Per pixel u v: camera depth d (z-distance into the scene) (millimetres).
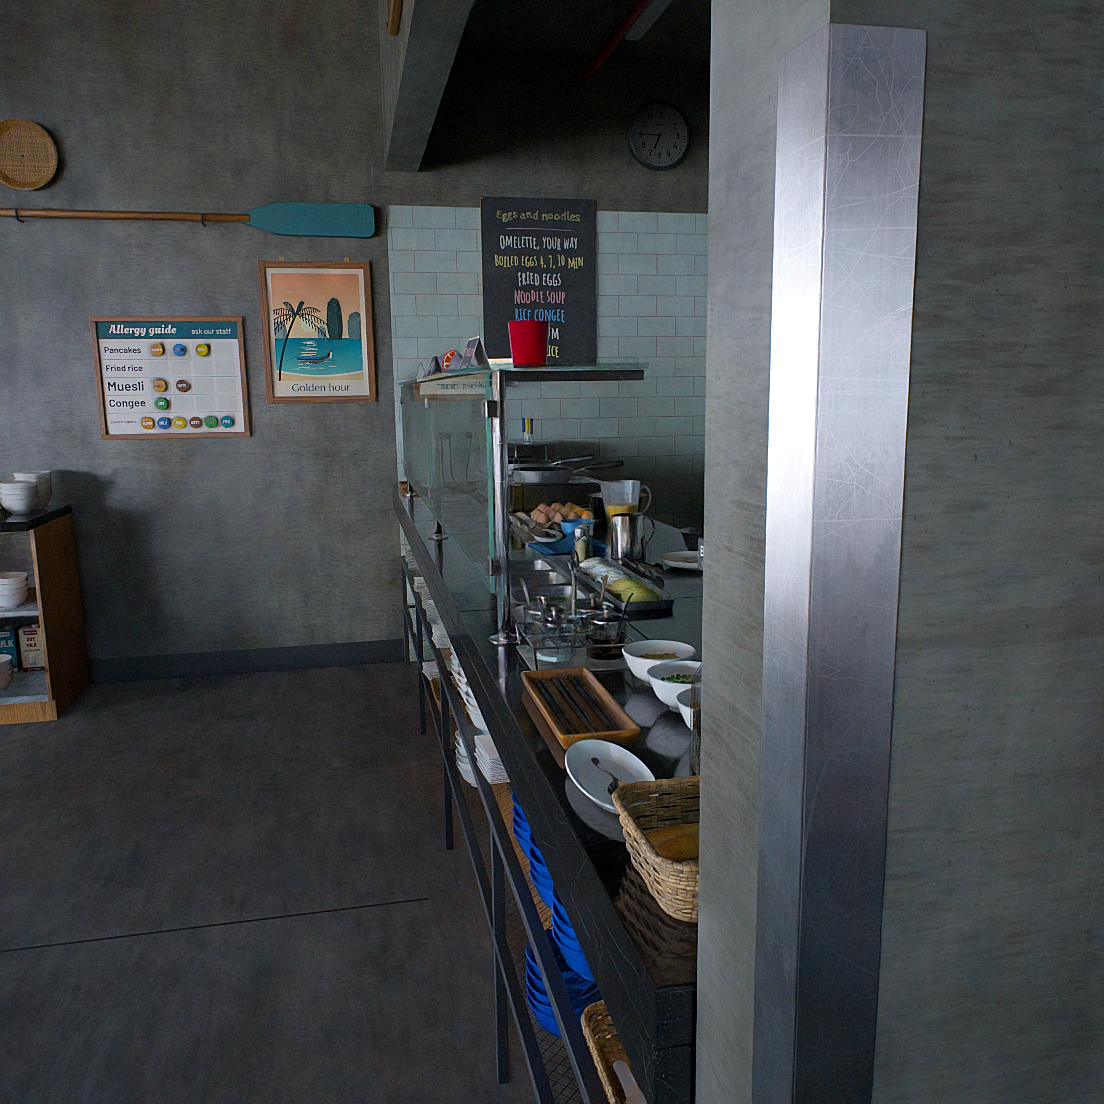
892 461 482
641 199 4608
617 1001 797
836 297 460
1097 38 469
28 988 2155
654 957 726
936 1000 548
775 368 508
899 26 446
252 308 4318
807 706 495
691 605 1911
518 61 4382
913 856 527
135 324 4218
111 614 4411
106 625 4414
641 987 723
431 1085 1835
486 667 1511
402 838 2856
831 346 464
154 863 2725
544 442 4407
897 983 540
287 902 2505
